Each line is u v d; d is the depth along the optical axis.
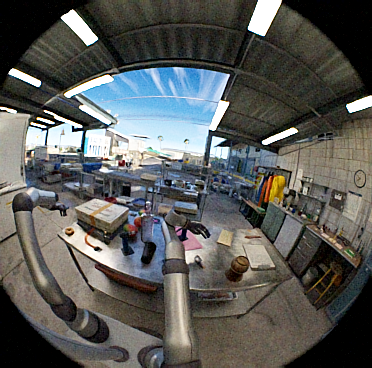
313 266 0.898
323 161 1.277
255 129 2.715
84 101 1.751
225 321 0.637
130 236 0.751
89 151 9.708
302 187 1.933
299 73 0.523
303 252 1.085
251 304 0.802
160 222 1.073
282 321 0.375
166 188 2.440
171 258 0.360
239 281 0.492
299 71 0.492
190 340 0.116
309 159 1.714
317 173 1.466
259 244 0.852
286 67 0.574
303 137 1.898
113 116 3.112
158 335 0.445
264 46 0.447
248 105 1.762
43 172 3.504
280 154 2.914
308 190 1.669
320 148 1.331
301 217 1.543
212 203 4.573
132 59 0.967
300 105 1.054
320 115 0.773
